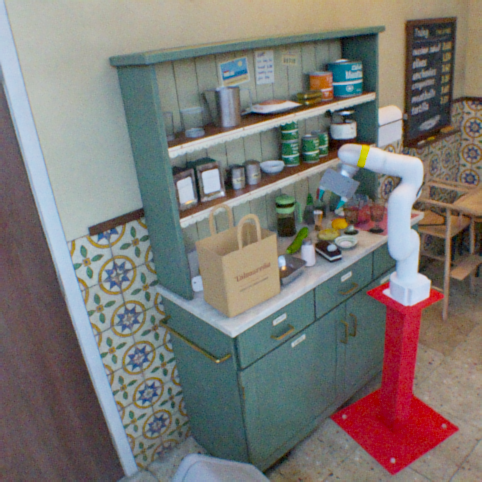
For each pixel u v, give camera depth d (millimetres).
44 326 1608
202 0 1656
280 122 1788
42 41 1337
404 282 1795
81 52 1424
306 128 2177
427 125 2943
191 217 1625
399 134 2515
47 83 1382
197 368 1882
